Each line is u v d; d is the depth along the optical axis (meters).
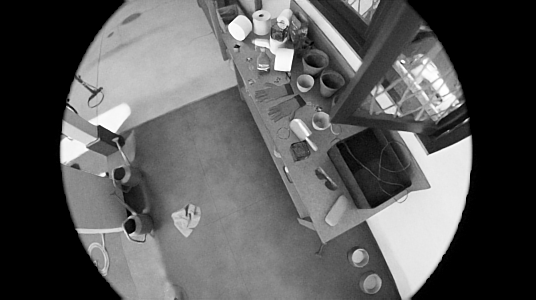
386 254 1.375
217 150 1.816
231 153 1.805
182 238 1.560
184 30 2.386
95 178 1.391
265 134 1.626
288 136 0.992
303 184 0.910
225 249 1.532
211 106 1.977
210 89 2.047
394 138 0.874
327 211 0.867
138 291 1.398
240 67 1.145
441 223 0.751
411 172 0.841
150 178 1.733
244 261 1.500
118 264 1.470
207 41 2.296
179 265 1.487
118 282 1.411
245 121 1.914
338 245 1.528
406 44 0.345
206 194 1.682
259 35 1.237
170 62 2.197
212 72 2.125
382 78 0.459
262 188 1.693
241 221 1.605
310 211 0.869
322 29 1.070
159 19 2.503
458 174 0.601
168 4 2.631
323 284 1.429
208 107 1.973
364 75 0.459
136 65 2.206
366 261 1.432
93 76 2.193
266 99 1.055
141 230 1.432
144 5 2.684
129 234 1.388
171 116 1.946
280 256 1.510
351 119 0.686
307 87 1.084
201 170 1.754
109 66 2.231
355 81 0.496
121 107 2.003
